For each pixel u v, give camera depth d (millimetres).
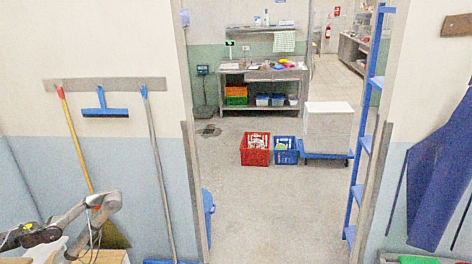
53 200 1767
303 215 2563
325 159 3434
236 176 3180
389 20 4355
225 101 5071
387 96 1257
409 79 1168
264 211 2632
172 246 1736
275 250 2221
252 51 4841
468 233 1459
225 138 4102
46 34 1294
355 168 1988
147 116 1365
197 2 4620
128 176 1599
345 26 9527
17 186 1679
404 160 1325
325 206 2660
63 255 1044
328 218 2515
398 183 1383
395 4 4249
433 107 1204
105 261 1206
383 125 1294
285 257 2156
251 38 4751
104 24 1239
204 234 1831
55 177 1679
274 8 4505
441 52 1106
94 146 1538
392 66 1205
